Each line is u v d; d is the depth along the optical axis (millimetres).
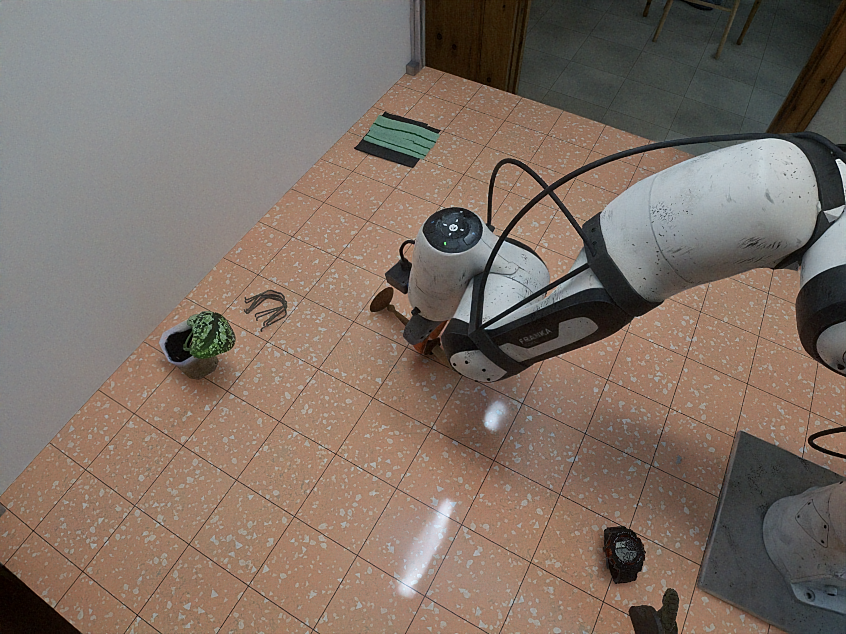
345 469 868
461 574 781
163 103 821
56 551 790
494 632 739
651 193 461
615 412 923
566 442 893
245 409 924
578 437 898
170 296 1015
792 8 3210
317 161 1271
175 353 892
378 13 1233
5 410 784
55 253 760
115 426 904
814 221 392
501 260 650
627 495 845
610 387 949
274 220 1166
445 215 650
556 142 1312
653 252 461
